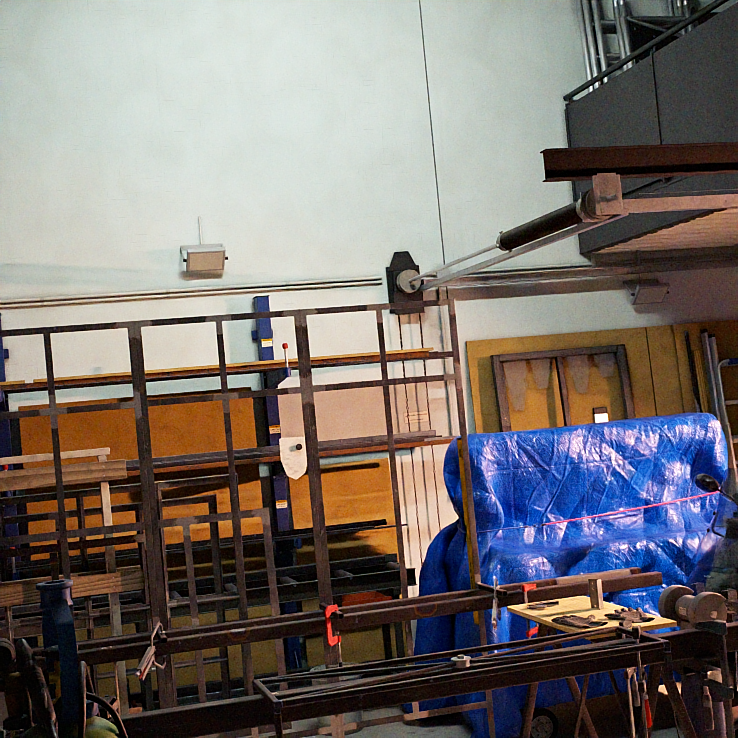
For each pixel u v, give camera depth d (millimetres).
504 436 6911
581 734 6811
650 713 4358
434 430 8531
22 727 2383
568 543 6916
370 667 4260
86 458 8023
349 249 8673
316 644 8362
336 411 8585
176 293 8342
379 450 8118
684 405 9205
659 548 6796
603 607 5426
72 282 8169
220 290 8421
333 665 5601
